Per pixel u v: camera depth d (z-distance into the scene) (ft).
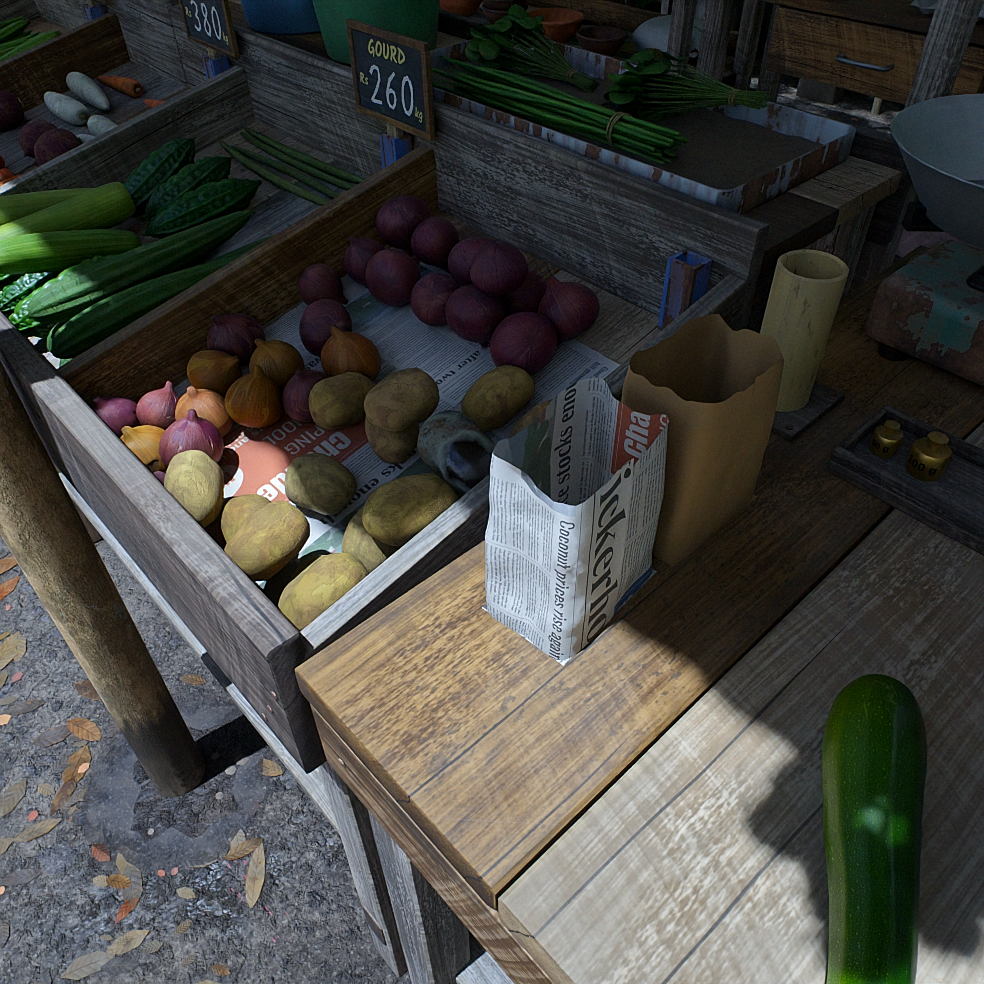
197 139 4.112
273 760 4.465
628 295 2.887
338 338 2.709
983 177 2.414
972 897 1.366
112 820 4.213
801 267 2.160
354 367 2.705
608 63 3.582
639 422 1.646
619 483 1.495
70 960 3.745
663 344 1.823
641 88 3.030
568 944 1.316
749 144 2.964
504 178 3.073
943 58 2.745
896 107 11.944
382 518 2.049
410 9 3.713
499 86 3.172
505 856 1.420
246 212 3.437
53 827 4.201
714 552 1.937
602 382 1.672
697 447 1.686
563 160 2.811
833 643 1.745
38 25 5.764
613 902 1.363
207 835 4.153
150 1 4.506
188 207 3.526
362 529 2.190
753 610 1.809
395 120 3.281
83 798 4.307
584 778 1.524
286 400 2.664
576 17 8.560
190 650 5.003
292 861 4.066
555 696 1.653
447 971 2.839
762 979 1.278
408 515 2.057
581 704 1.639
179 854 4.085
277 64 3.860
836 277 2.027
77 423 2.406
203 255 3.320
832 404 2.315
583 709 1.630
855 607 1.815
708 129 3.078
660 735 1.613
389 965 3.692
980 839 1.437
